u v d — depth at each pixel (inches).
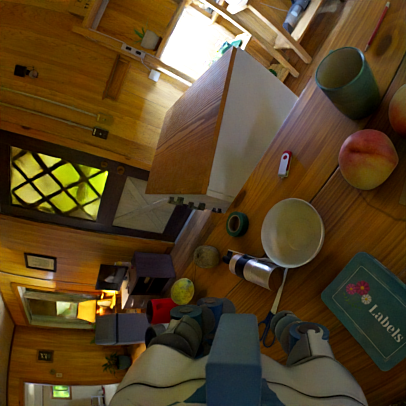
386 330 5.85
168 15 42.38
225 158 25.13
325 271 10.89
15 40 31.85
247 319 2.47
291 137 15.46
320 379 2.00
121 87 50.44
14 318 98.95
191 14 43.67
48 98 45.15
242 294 16.37
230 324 2.37
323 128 12.92
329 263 10.80
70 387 194.62
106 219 77.04
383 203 8.75
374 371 6.48
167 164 37.87
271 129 29.78
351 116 10.54
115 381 111.97
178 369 2.53
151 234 90.09
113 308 98.15
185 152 30.95
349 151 8.66
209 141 24.56
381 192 8.93
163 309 23.28
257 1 34.24
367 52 9.91
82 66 43.75
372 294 6.94
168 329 4.03
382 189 8.90
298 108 15.26
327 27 41.94
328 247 11.11
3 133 44.80
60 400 171.53
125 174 68.09
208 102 27.73
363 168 8.04
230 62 24.94
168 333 3.65
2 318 82.03
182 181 29.25
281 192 15.33
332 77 10.48
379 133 7.53
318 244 11.18
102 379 109.08
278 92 30.65
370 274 7.28
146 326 84.90
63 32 36.38
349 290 7.91
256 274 13.34
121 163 65.14
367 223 9.35
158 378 2.37
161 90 54.99
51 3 30.09
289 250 13.11
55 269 83.16
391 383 5.38
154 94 55.08
